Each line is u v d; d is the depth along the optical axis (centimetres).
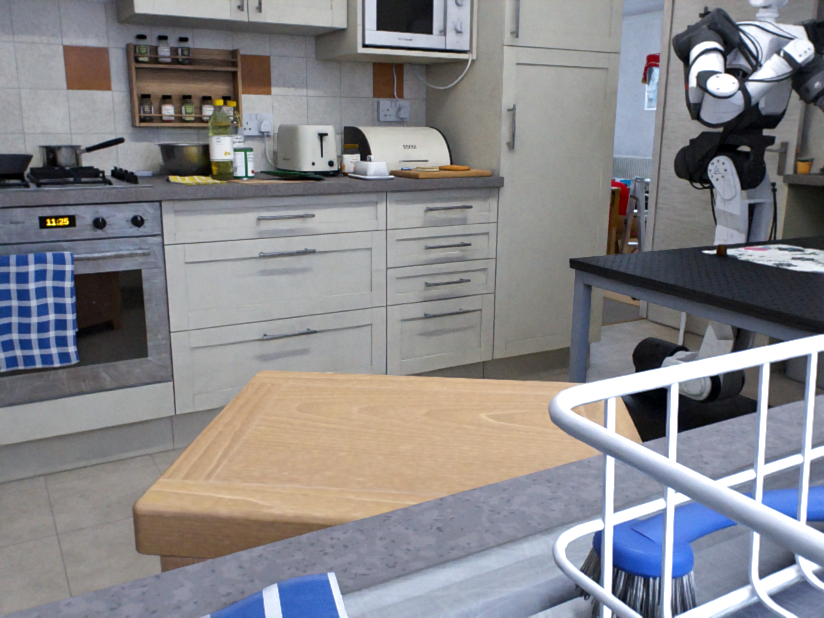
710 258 194.0
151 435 261.0
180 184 247.6
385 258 284.3
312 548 37.9
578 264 189.1
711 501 17.9
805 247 212.9
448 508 42.0
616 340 405.4
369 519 40.7
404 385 94.3
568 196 322.8
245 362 266.3
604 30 313.7
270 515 63.3
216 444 76.6
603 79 318.9
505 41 290.4
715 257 195.5
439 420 83.3
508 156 302.2
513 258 315.2
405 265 289.3
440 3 293.2
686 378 26.9
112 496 232.9
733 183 233.2
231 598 33.9
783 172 360.2
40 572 193.6
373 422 82.6
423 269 293.7
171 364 254.7
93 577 191.7
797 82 205.8
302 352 276.4
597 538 33.1
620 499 43.2
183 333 252.4
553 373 347.7
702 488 18.2
